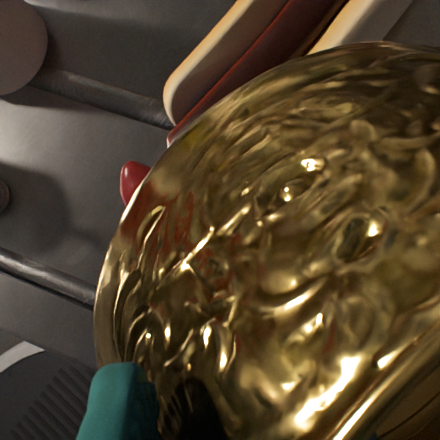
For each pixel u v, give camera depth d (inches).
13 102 12.19
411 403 8.02
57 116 11.94
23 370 37.51
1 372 37.88
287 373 2.80
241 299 3.31
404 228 2.86
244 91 4.80
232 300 3.35
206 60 9.46
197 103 9.55
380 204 3.05
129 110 11.47
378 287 2.71
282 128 4.11
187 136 4.81
